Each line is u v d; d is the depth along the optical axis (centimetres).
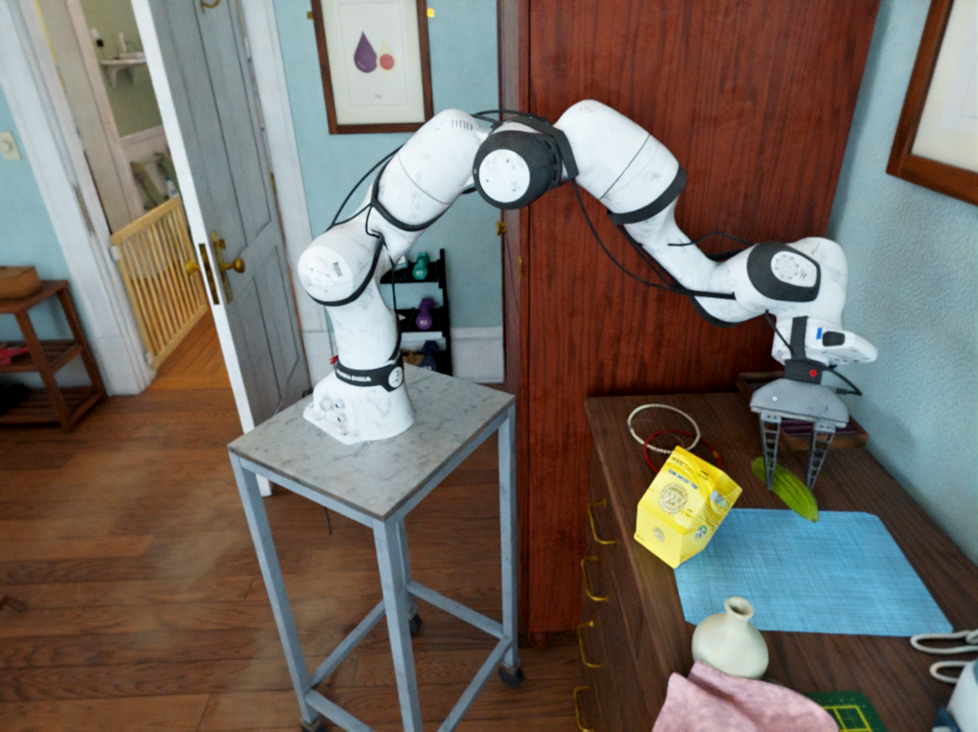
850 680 71.7
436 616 191.5
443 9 240.3
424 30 241.3
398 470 106.9
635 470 106.2
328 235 96.8
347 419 115.4
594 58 105.6
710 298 95.5
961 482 92.1
